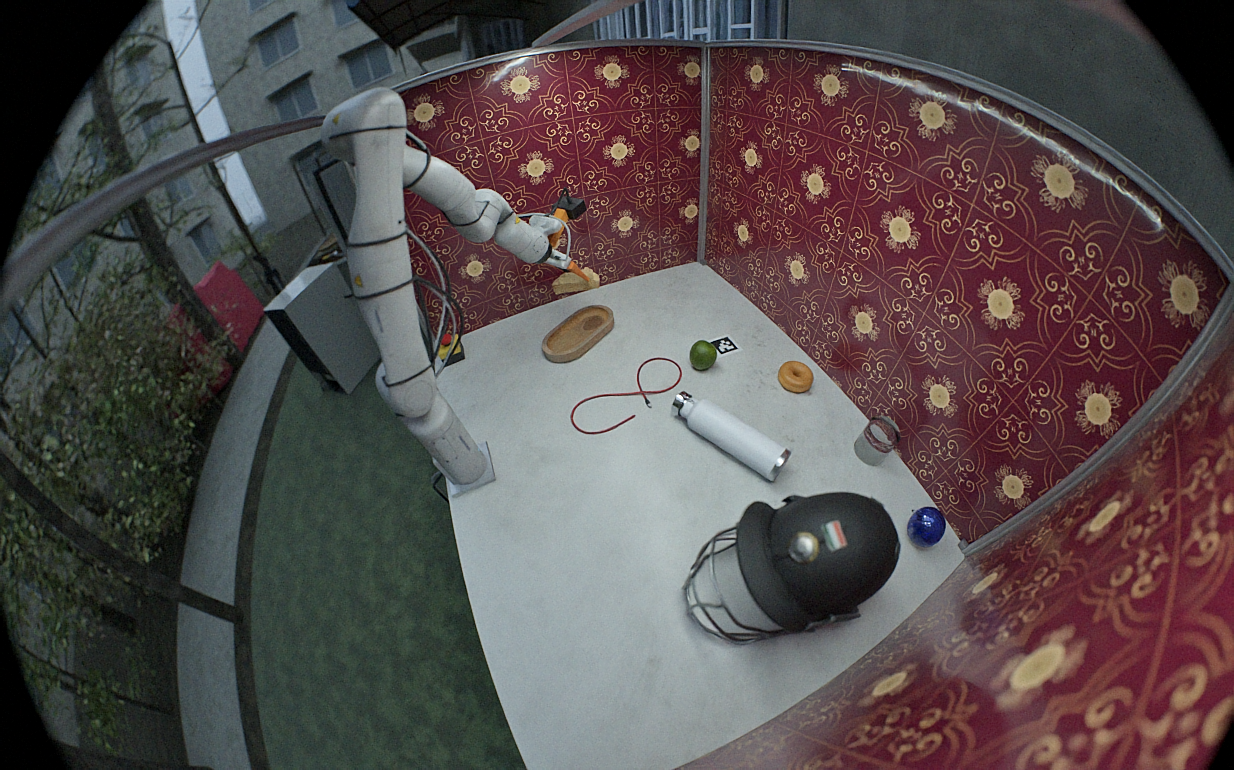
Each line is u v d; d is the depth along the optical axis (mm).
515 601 629
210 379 2400
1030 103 146
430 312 978
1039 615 184
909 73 292
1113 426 232
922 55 306
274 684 1056
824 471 744
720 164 892
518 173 782
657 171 925
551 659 567
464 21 1875
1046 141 167
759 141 710
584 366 963
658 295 1135
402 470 1800
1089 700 60
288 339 1777
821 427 810
